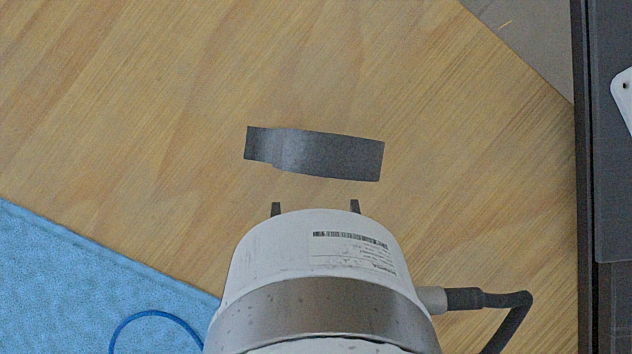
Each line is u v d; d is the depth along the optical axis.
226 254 0.305
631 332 0.268
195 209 0.301
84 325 0.309
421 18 0.284
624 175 0.249
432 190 0.298
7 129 0.295
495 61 0.287
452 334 0.311
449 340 0.312
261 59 0.288
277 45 0.287
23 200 0.302
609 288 0.268
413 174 0.297
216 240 0.304
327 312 0.096
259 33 0.286
